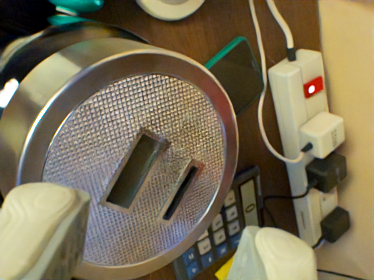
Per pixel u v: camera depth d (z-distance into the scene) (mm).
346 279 809
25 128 173
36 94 180
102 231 209
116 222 213
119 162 200
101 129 188
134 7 355
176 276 501
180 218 238
